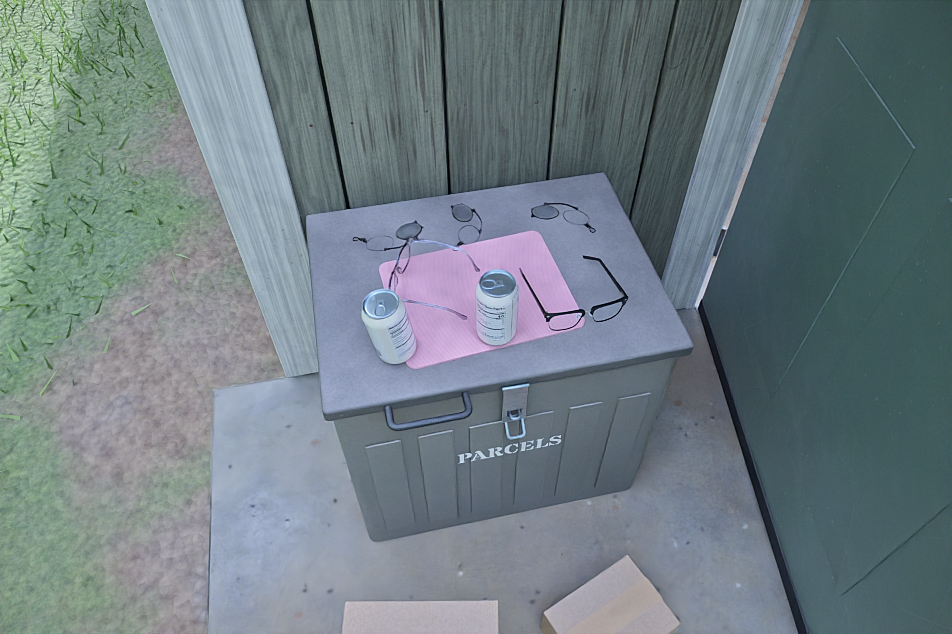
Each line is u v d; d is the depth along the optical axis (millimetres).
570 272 1233
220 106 1142
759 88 1349
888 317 1025
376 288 1211
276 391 1713
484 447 1249
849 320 1136
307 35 1105
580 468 1396
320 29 1102
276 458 1598
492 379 1091
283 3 1060
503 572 1431
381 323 1016
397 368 1104
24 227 2095
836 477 1185
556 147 1379
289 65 1136
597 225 1309
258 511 1517
